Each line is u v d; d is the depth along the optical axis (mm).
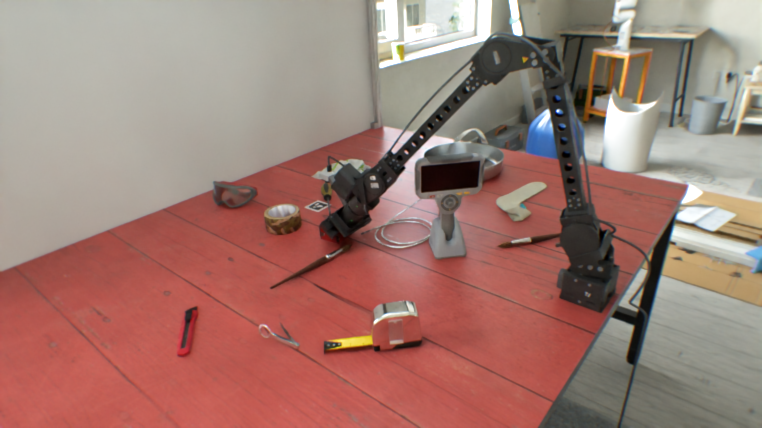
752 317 2051
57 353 955
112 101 1342
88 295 1129
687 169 3493
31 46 1170
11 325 1042
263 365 898
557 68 852
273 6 1657
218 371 889
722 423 1597
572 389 1751
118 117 1365
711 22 4307
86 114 1300
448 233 1198
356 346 931
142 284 1159
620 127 3392
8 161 1195
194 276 1179
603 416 1637
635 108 3523
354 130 2143
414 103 3297
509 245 1222
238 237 1346
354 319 1004
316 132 1968
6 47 1134
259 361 907
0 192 1199
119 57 1326
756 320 2033
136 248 1318
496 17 3865
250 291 1111
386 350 917
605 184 1546
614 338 1976
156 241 1348
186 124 1527
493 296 1051
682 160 3651
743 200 2979
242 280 1154
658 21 4552
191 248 1304
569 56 5181
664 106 4790
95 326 1025
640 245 1209
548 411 786
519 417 768
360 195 1120
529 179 1611
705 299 2172
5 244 1236
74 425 796
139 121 1412
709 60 4425
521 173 1660
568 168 954
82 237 1376
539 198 1477
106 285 1163
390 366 880
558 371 850
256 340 960
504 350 902
